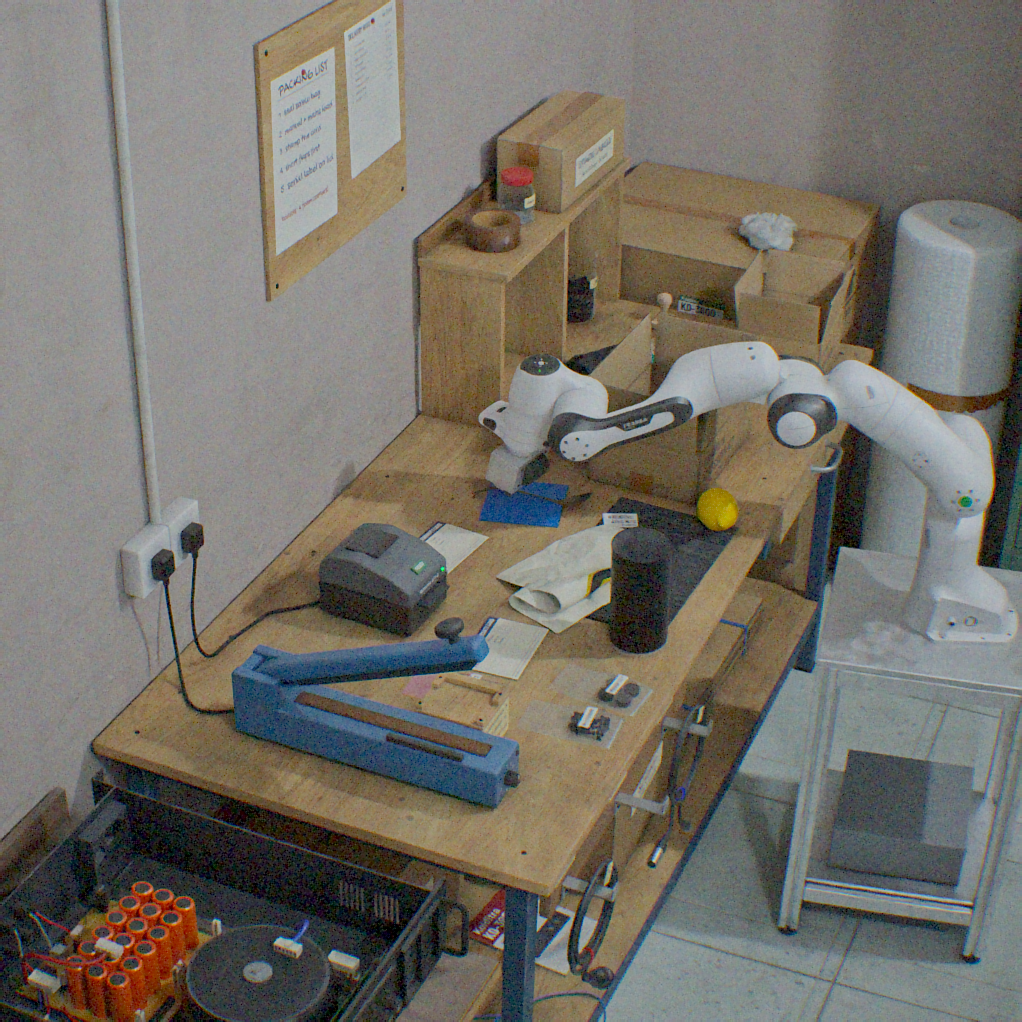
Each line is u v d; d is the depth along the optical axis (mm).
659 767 3737
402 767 2890
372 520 3582
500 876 2732
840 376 3294
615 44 4585
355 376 3645
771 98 4597
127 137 2730
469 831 2808
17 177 2547
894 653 3414
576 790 2882
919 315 4291
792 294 4121
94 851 2744
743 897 3856
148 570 3014
